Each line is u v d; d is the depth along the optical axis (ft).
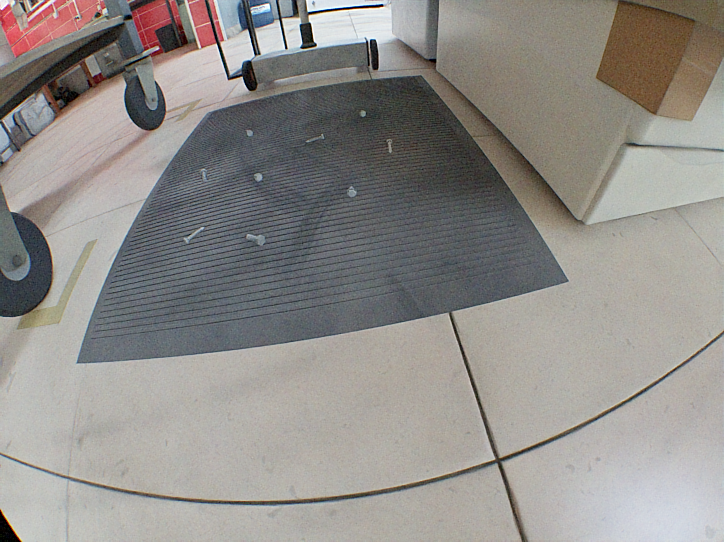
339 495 0.476
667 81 0.442
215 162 1.239
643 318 0.746
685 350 0.665
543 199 1.086
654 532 0.364
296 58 1.871
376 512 0.454
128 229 0.954
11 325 0.540
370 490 0.486
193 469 0.455
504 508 0.458
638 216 1.054
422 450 0.546
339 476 0.500
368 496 0.478
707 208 1.146
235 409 0.569
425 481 0.511
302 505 0.449
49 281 0.696
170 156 1.353
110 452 0.415
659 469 0.463
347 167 1.163
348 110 1.552
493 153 1.289
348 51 1.948
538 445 0.555
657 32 0.412
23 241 0.556
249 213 0.988
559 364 0.670
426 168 1.162
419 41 2.220
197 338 0.666
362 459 0.528
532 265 0.859
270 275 0.812
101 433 0.438
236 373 0.628
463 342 0.714
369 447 0.546
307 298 0.764
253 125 1.484
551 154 0.967
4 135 2.490
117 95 3.218
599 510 0.429
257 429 0.546
